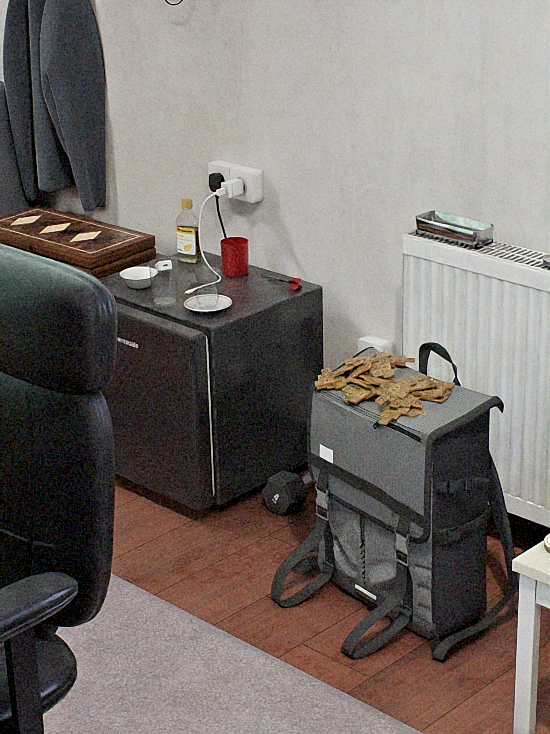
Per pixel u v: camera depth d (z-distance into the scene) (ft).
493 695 10.436
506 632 11.135
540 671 10.679
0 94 14.790
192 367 12.140
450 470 10.595
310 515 12.811
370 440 10.806
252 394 12.698
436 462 10.503
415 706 10.345
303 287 12.962
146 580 11.924
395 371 11.256
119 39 14.157
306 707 10.328
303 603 11.563
